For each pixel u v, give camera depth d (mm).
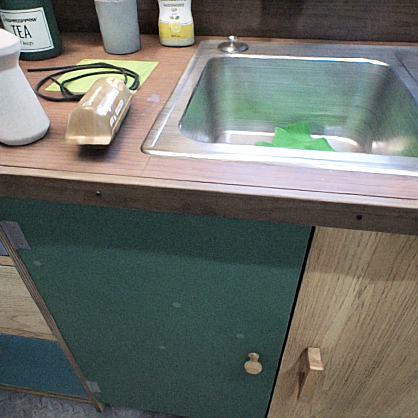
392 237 448
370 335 592
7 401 1078
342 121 789
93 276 602
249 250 503
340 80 739
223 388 811
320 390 746
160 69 686
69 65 689
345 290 528
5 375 971
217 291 577
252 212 407
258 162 433
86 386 933
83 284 622
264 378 749
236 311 605
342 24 796
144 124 515
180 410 938
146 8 835
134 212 489
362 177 410
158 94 595
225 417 923
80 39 845
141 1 827
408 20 772
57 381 942
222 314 617
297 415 846
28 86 453
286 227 464
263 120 815
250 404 846
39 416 1045
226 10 813
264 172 420
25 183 431
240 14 814
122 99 485
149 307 638
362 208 380
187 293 593
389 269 486
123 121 522
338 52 745
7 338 817
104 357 800
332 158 437
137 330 698
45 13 696
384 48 762
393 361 632
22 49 713
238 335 654
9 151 462
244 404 851
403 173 413
